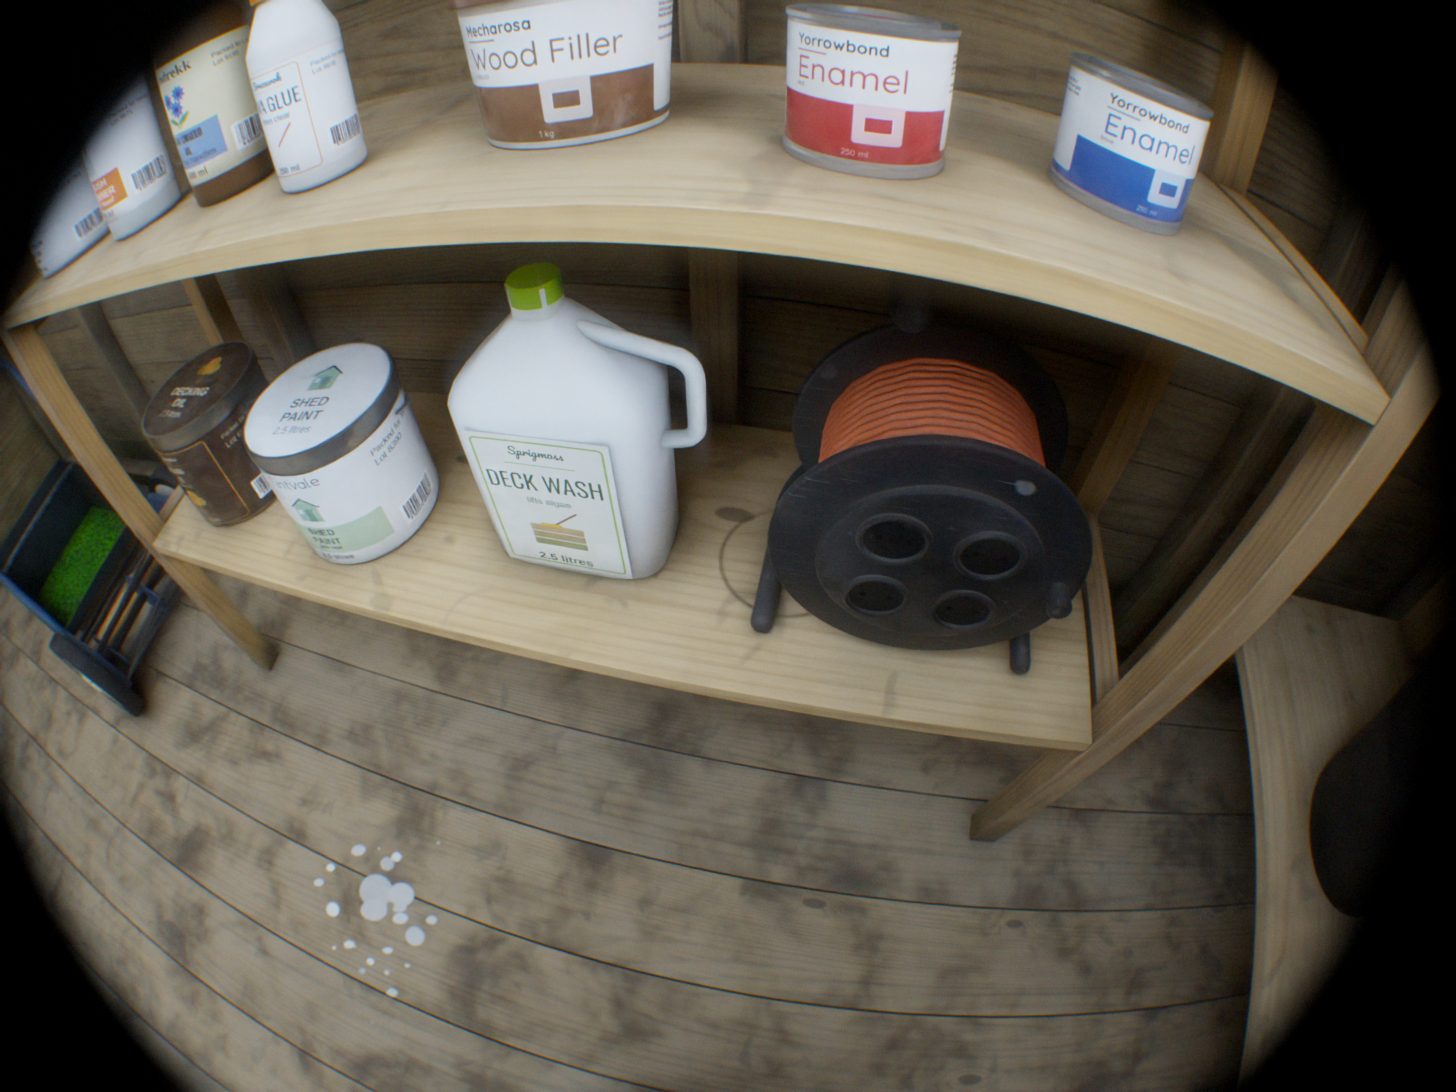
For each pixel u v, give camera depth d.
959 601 0.436
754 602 0.555
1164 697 0.398
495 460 0.479
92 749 0.780
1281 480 0.476
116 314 0.777
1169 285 0.197
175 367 0.872
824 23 0.189
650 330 0.678
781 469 0.658
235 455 0.580
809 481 0.391
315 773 0.800
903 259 0.214
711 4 0.355
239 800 0.764
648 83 0.258
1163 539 0.717
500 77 0.236
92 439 0.501
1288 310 0.201
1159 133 0.189
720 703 0.873
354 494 0.533
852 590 0.454
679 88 0.339
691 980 0.658
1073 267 0.196
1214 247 0.231
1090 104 0.203
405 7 0.396
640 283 0.632
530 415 0.438
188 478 0.564
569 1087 0.571
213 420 0.536
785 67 0.385
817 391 0.484
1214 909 0.632
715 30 0.373
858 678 0.522
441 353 0.759
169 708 0.845
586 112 0.253
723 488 0.644
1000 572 0.403
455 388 0.449
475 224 0.235
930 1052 0.584
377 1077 0.550
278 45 0.202
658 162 0.247
